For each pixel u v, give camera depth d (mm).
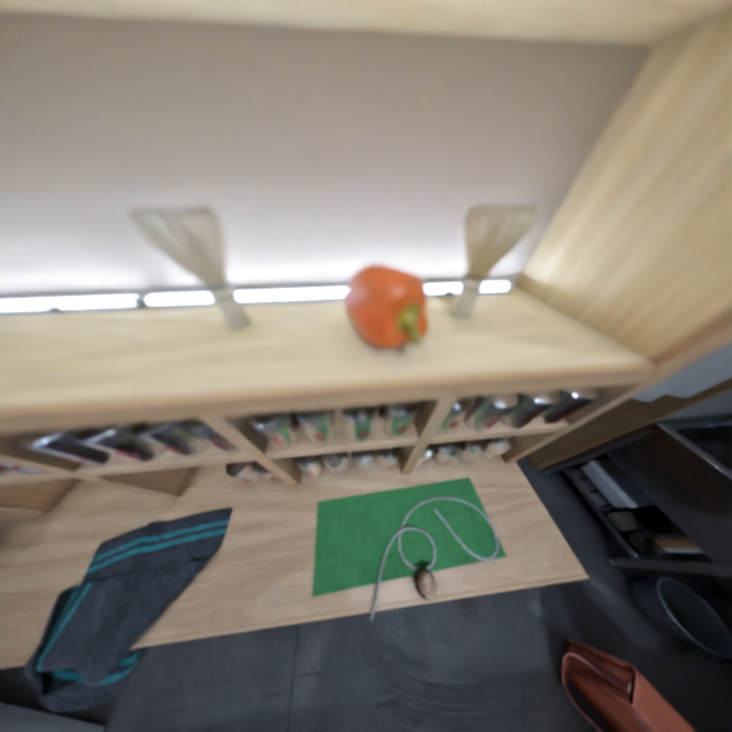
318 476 566
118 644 347
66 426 151
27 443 272
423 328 175
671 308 160
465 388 166
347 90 163
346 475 568
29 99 152
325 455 514
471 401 325
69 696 354
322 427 323
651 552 801
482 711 649
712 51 135
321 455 611
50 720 620
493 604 817
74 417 144
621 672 575
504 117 182
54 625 368
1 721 599
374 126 178
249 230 226
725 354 453
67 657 339
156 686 683
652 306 170
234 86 156
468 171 207
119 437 296
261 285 274
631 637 756
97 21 133
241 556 442
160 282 258
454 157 198
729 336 147
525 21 138
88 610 378
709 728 627
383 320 148
